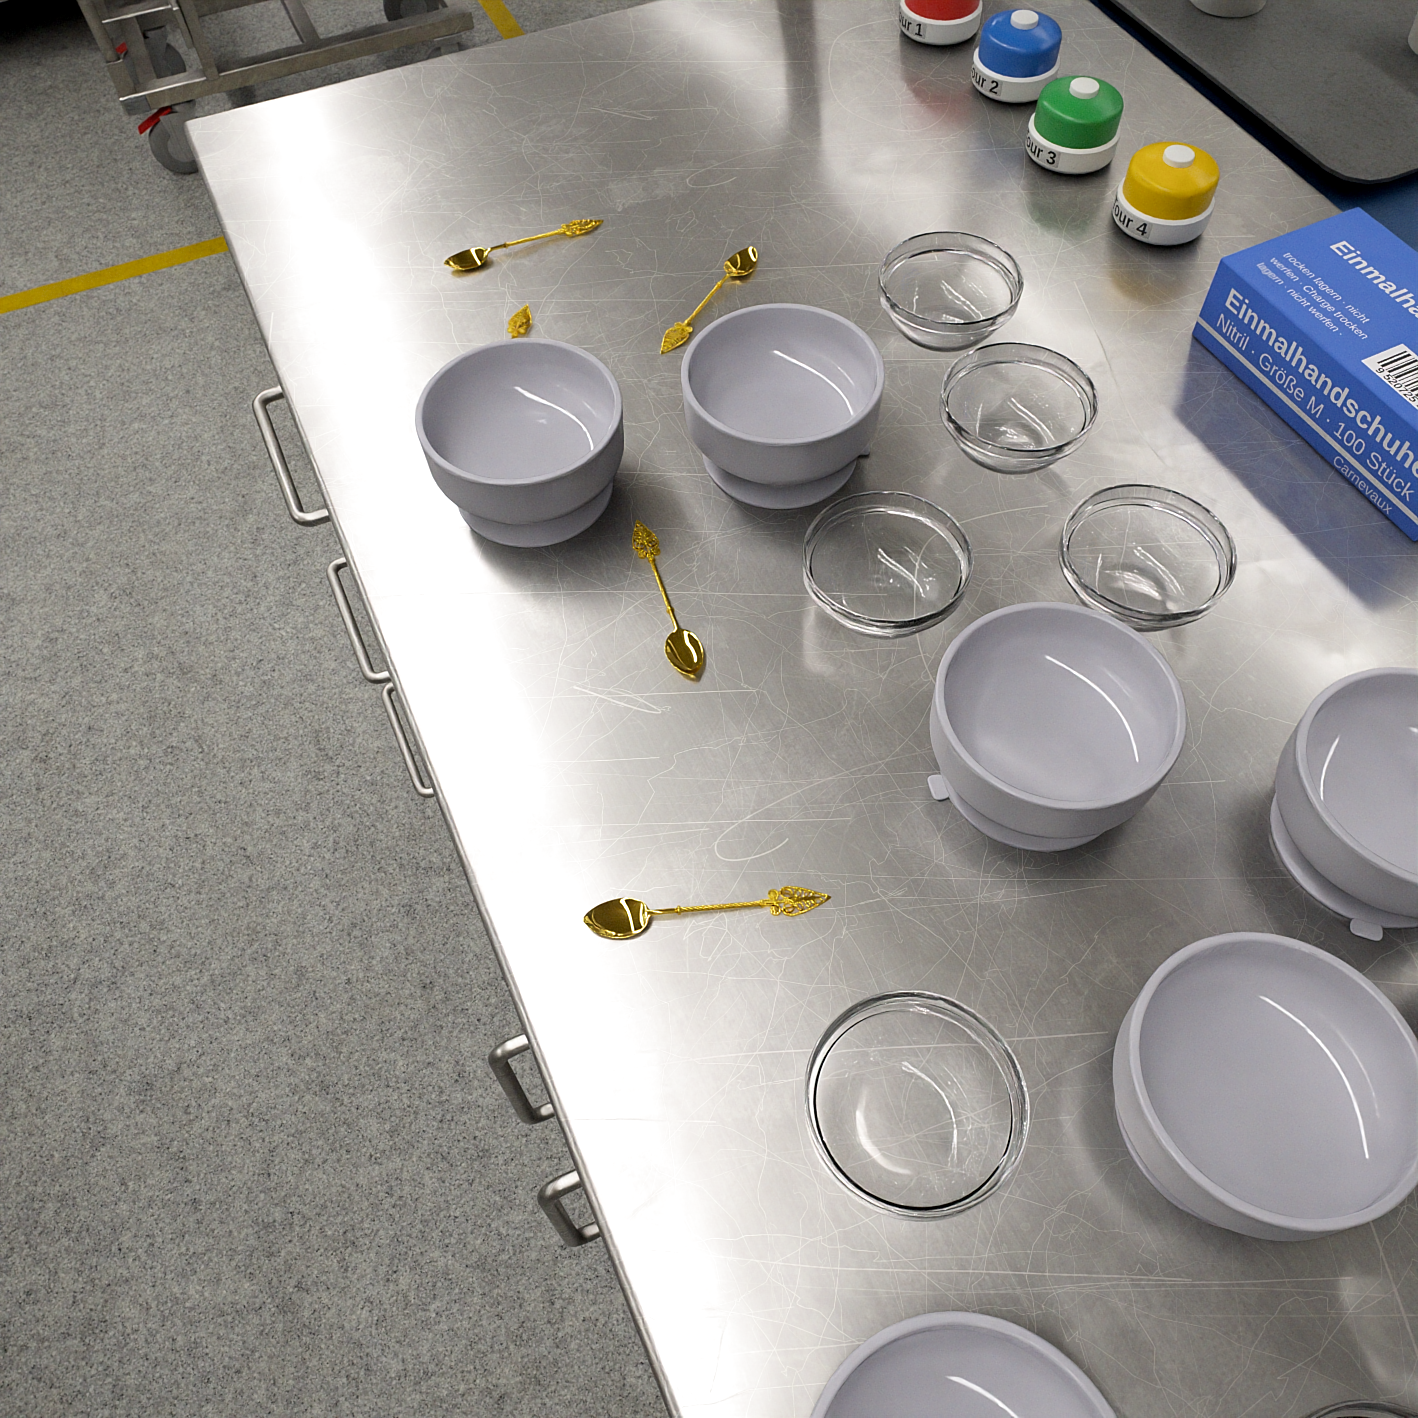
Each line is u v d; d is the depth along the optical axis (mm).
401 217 968
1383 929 631
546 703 716
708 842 665
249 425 2117
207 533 1985
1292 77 1115
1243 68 1125
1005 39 1001
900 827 668
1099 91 953
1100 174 981
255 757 1753
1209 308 850
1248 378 842
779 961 627
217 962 1585
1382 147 1055
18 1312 1366
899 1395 493
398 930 1605
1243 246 929
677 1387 524
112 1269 1388
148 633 1877
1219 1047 569
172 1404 1314
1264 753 689
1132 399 843
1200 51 1141
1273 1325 533
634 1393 1312
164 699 1810
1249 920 635
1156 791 677
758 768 689
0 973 1583
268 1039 1529
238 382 2176
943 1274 546
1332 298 798
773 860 658
